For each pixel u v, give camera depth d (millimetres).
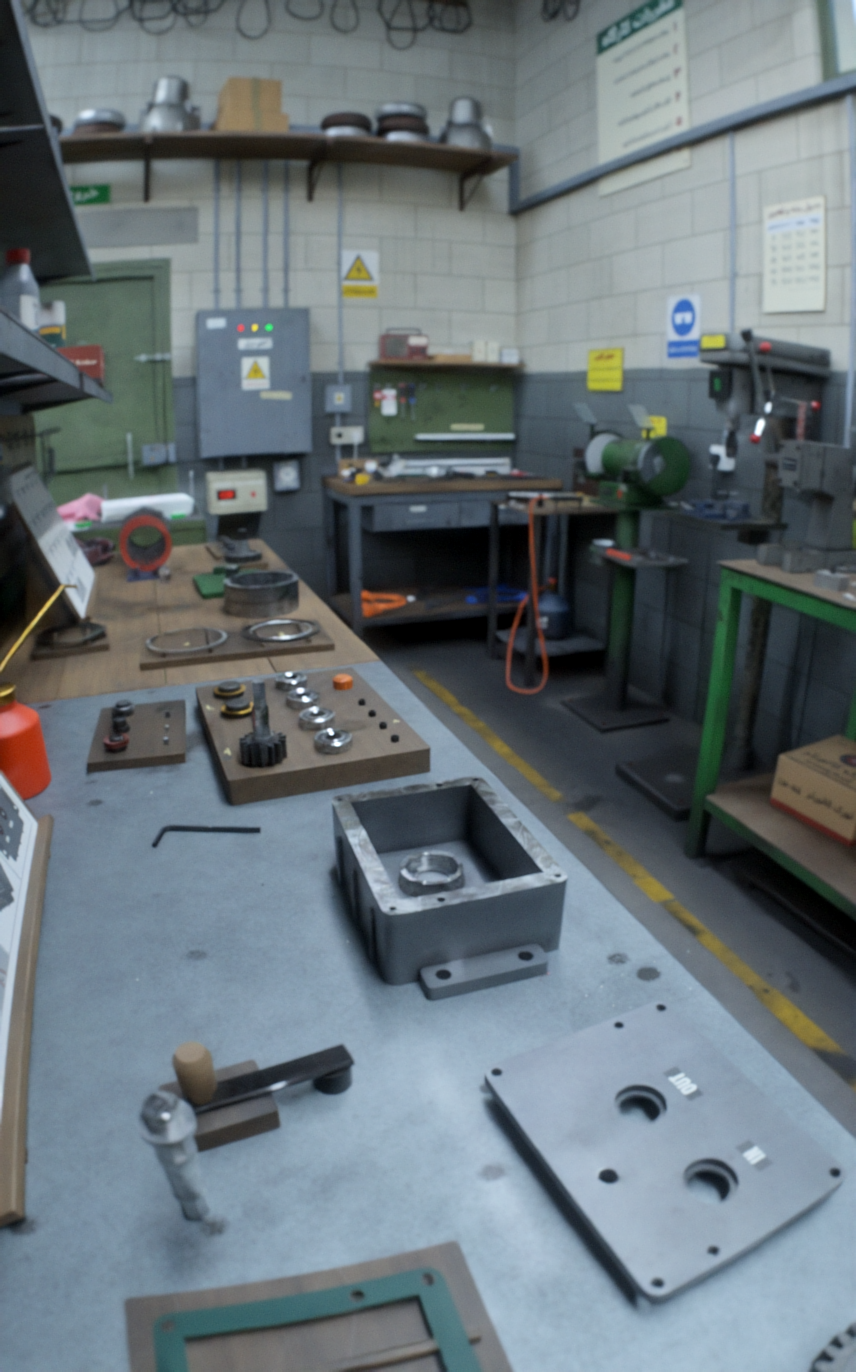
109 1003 486
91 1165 360
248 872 646
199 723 947
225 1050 454
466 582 4646
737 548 2833
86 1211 331
